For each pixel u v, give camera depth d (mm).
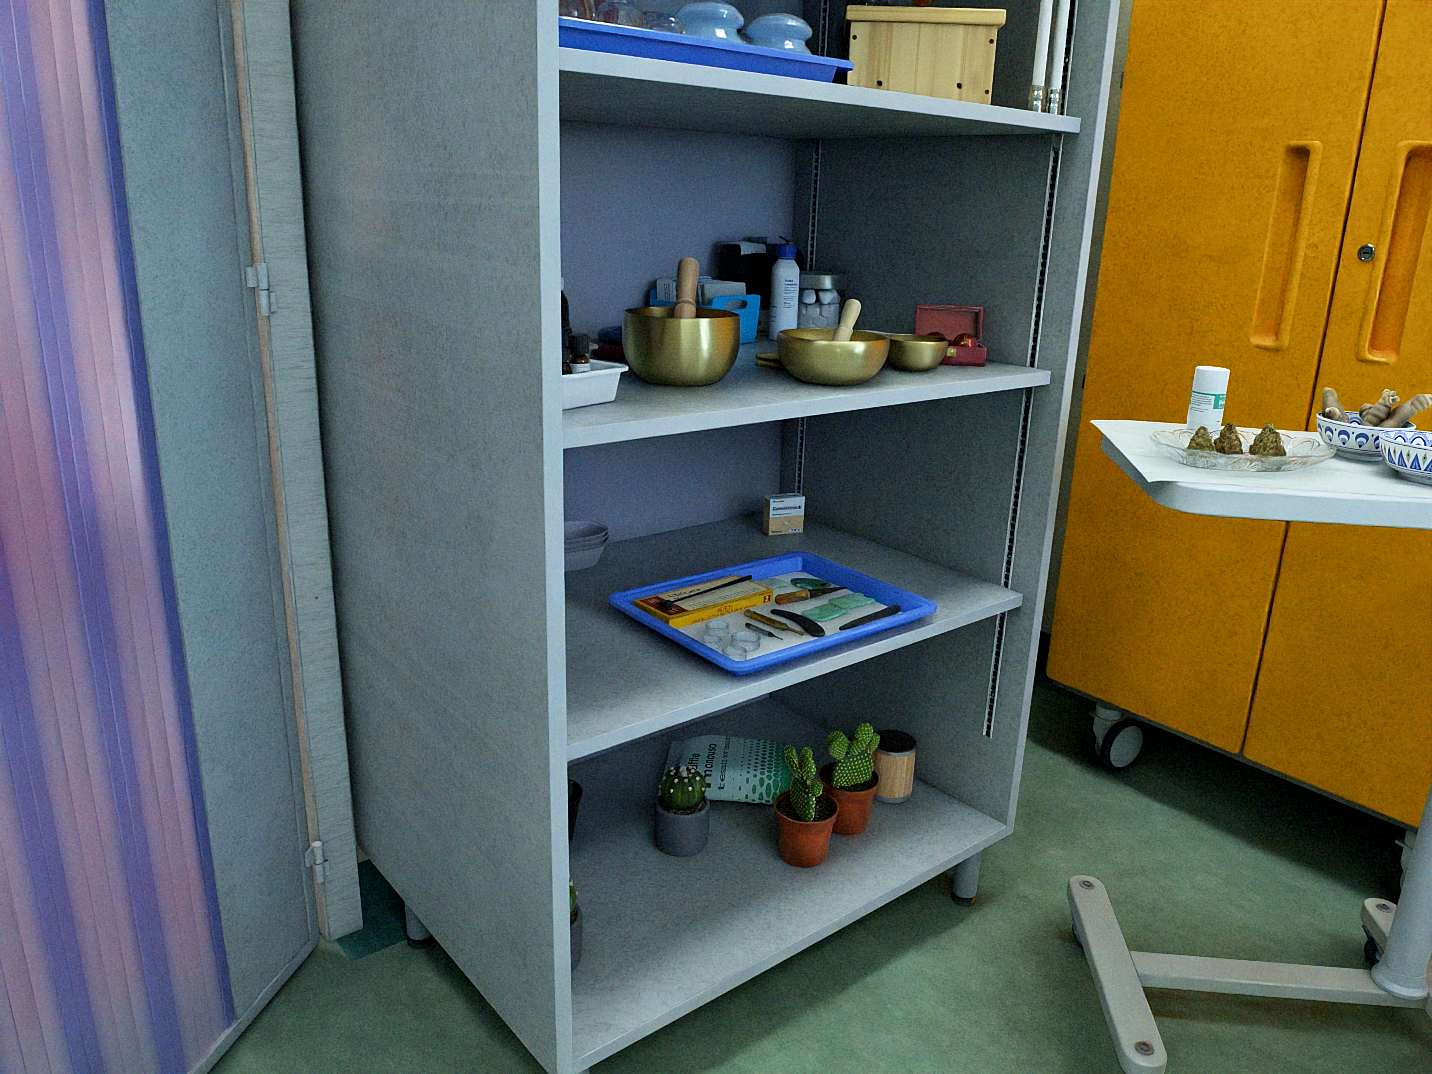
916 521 1887
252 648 1487
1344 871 2025
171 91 1228
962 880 1878
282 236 1419
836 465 2018
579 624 1545
